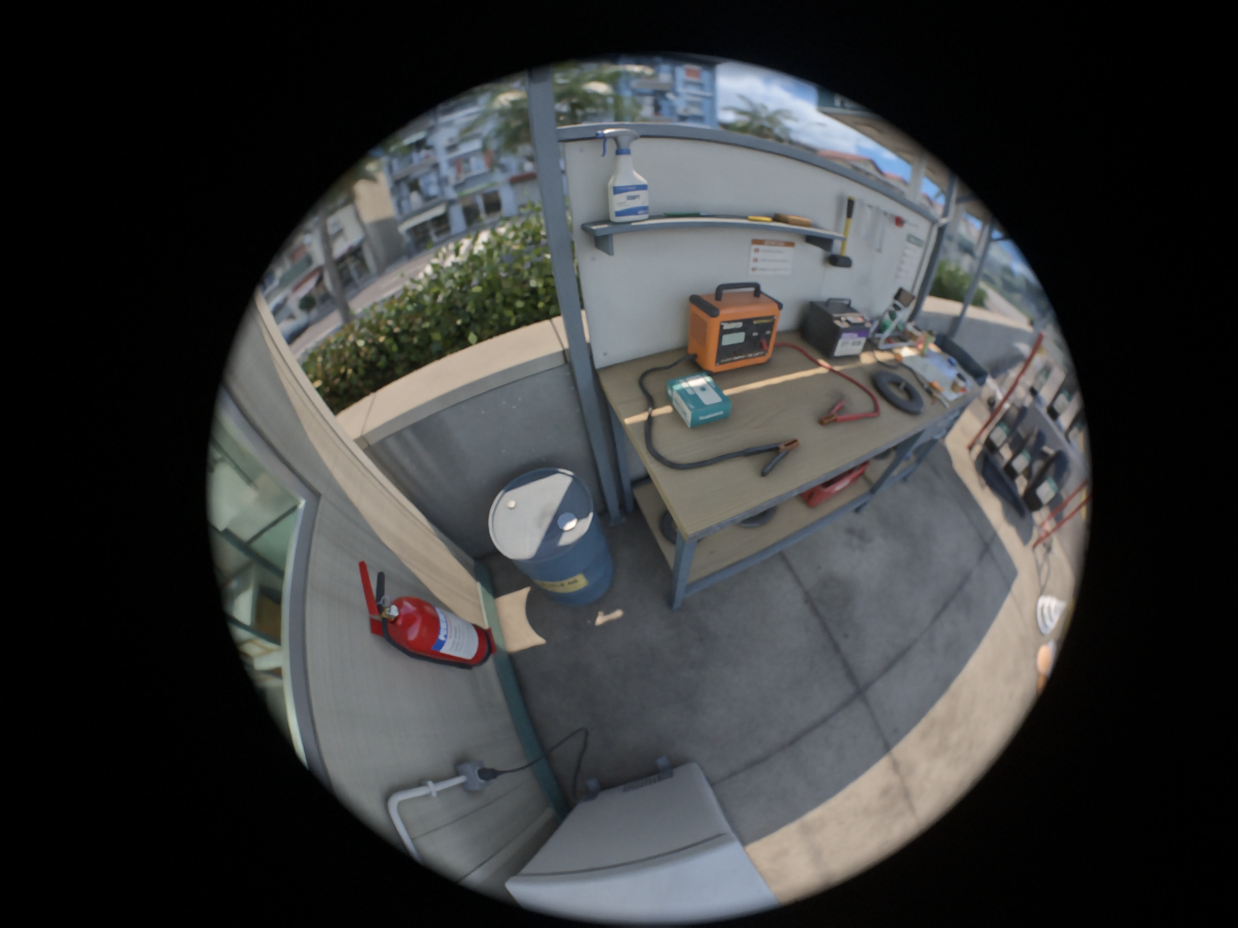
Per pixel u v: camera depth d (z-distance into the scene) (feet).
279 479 1.188
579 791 3.041
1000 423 4.893
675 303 2.938
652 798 2.290
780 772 3.075
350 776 0.681
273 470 1.115
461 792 1.515
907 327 3.973
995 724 2.308
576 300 2.410
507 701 3.411
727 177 1.888
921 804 1.961
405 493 3.408
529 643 4.368
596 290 2.530
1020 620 3.423
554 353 2.965
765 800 2.823
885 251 2.947
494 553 5.241
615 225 1.772
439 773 1.467
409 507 3.115
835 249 2.821
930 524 5.177
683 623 4.537
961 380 2.879
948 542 4.889
